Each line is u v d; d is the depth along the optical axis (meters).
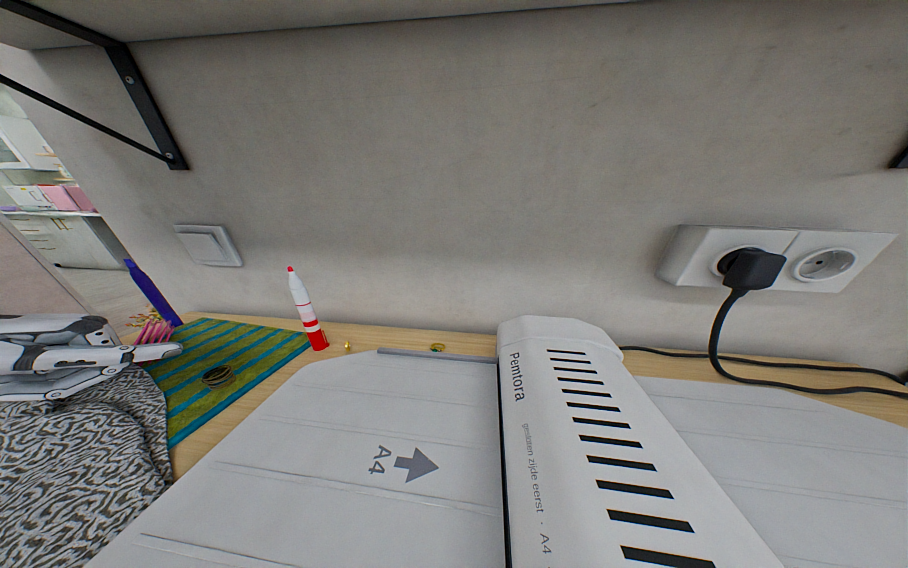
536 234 0.289
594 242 0.284
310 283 0.374
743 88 0.203
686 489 0.117
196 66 0.246
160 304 0.348
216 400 0.239
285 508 0.138
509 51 0.210
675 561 0.093
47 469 0.168
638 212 0.262
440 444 0.174
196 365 0.287
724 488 0.151
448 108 0.236
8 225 1.460
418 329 0.375
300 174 0.289
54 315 0.174
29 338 0.153
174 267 0.394
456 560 0.119
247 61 0.238
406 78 0.229
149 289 0.335
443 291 0.349
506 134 0.241
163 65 0.249
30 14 0.197
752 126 0.214
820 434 0.187
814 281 0.233
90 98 0.275
